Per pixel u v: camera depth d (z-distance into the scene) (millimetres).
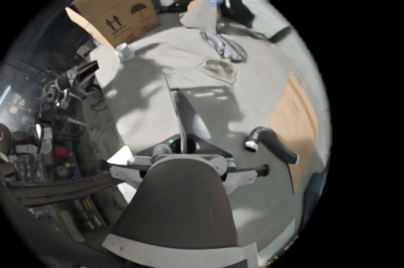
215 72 170
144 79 223
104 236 1119
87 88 1182
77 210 1081
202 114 169
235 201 121
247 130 136
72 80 192
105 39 227
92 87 1247
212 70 173
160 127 190
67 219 522
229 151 144
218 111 160
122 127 219
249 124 136
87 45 1032
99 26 163
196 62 188
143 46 259
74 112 1885
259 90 131
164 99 197
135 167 85
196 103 175
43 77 1782
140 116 208
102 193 1239
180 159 52
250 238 71
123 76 252
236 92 151
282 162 91
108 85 267
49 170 817
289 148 83
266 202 89
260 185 107
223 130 153
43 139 203
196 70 185
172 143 123
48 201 108
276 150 92
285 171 82
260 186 107
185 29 222
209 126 162
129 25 221
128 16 179
